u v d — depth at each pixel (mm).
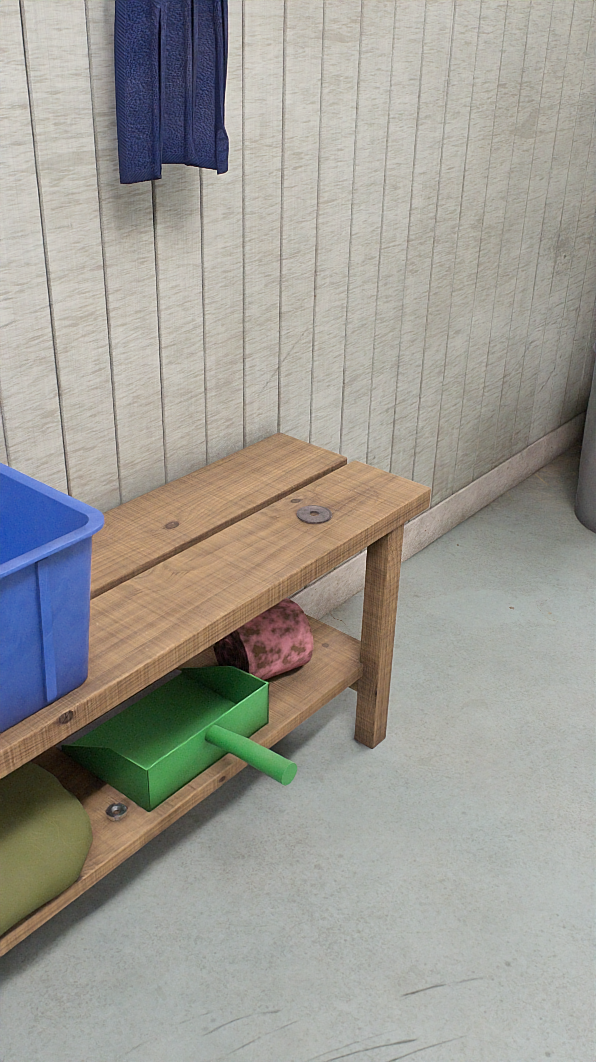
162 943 1356
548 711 1797
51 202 1213
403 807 1585
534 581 2175
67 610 1028
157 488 1509
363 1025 1259
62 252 1250
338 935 1374
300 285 1633
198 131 1262
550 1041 1247
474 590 2138
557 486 2574
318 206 1604
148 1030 1246
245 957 1340
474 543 2310
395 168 1727
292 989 1300
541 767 1672
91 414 1376
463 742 1720
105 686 1100
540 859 1500
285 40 1426
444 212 1892
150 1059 1213
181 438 1534
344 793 1608
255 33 1376
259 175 1474
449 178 1867
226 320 1524
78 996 1284
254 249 1519
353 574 2069
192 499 1481
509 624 2031
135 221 1323
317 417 1795
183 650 1184
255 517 1439
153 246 1362
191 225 1403
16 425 1284
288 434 1744
